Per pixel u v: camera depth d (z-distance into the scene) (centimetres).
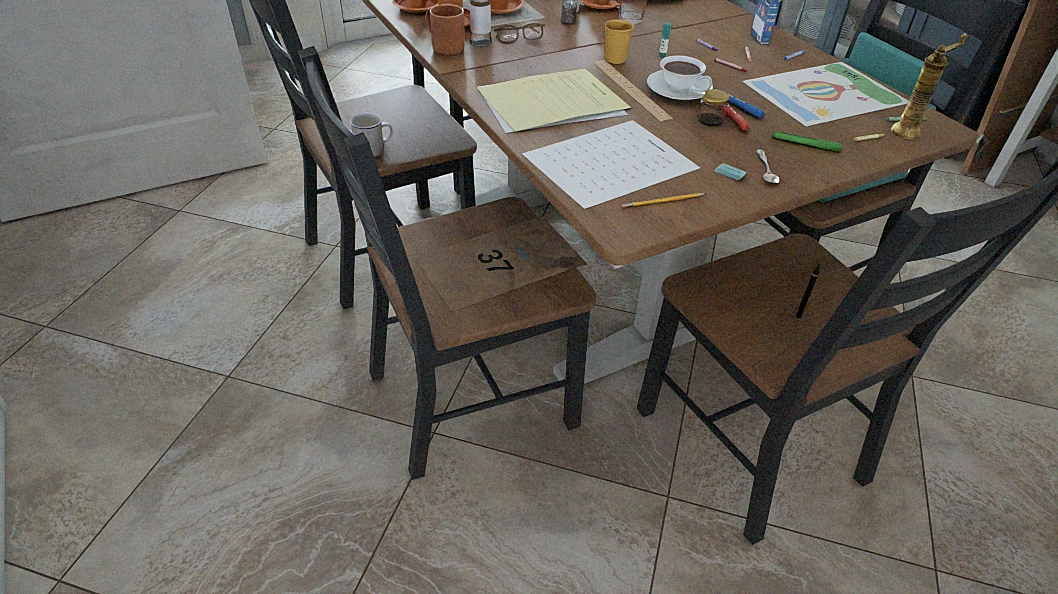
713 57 177.6
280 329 209.4
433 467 176.2
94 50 222.6
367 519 165.3
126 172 249.9
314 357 201.7
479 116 151.9
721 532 165.7
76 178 243.2
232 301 217.4
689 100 160.2
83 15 215.6
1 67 213.8
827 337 121.8
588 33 186.1
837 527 167.6
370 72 334.5
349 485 171.7
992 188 277.9
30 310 211.8
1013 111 273.7
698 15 197.7
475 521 165.8
